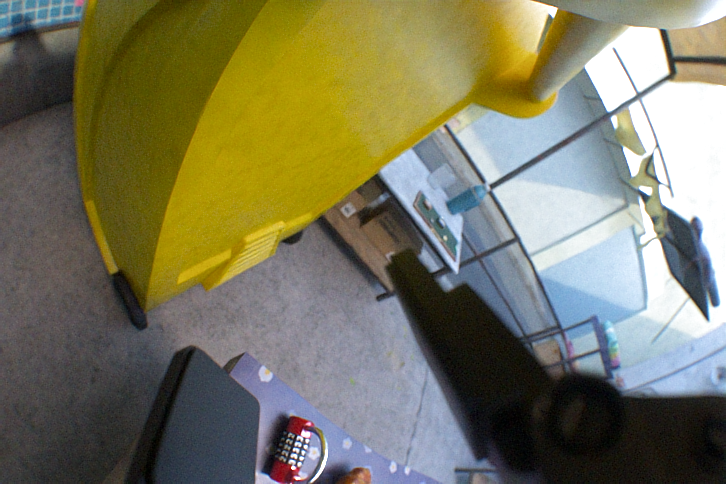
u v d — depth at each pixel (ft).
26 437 0.843
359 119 1.326
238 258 2.442
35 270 1.586
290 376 3.394
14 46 0.912
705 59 1.373
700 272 3.972
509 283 14.095
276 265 4.090
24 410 0.963
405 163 4.756
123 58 0.690
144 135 0.724
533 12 0.908
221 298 3.228
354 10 0.532
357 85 0.954
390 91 1.180
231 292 3.368
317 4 0.393
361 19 0.580
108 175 1.246
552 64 0.851
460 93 1.874
